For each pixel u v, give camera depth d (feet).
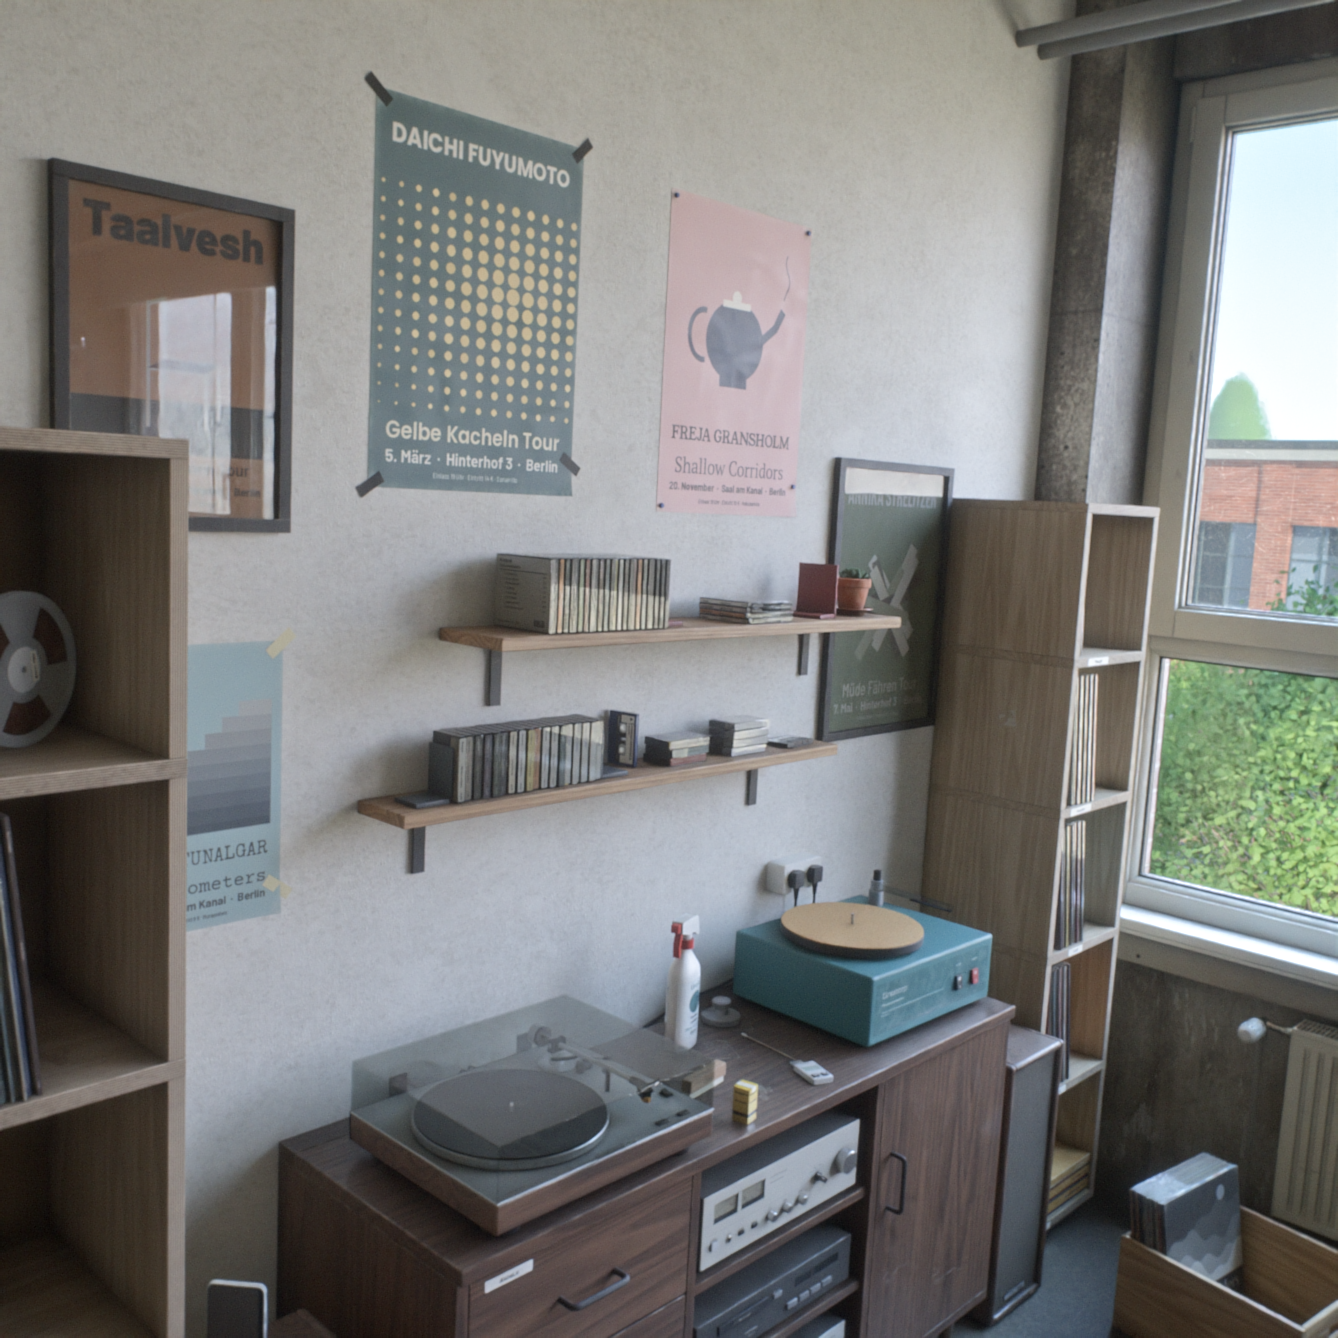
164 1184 5.101
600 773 7.673
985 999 9.297
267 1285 6.880
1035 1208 10.194
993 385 10.912
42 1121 5.878
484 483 7.248
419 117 6.667
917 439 10.213
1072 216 11.233
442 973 7.466
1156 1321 9.668
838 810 10.065
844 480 9.502
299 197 6.254
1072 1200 11.231
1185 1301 9.478
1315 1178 10.764
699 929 9.050
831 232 9.146
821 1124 8.000
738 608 8.255
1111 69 10.926
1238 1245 10.303
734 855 9.225
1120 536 10.900
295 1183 6.703
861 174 9.306
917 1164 8.556
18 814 5.638
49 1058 5.005
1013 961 10.488
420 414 6.892
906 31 9.476
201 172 5.899
